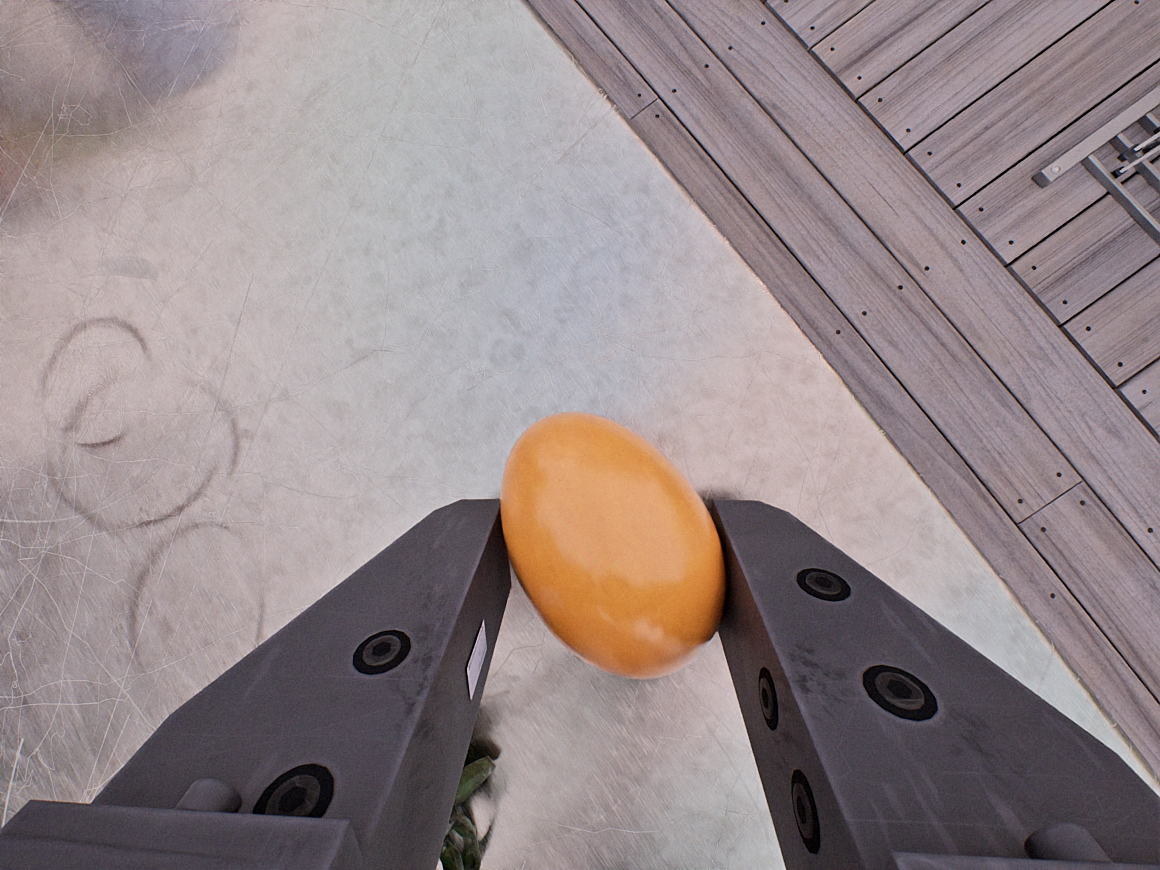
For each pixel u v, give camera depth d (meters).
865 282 0.934
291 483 0.140
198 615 0.142
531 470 0.094
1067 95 0.901
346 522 0.137
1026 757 0.053
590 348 0.130
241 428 0.144
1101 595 0.842
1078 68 0.901
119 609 0.146
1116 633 0.835
